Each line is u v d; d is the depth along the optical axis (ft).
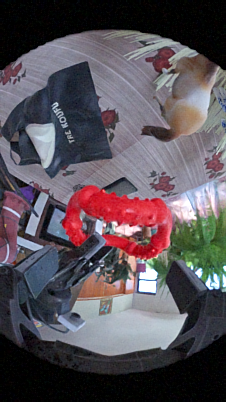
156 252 0.434
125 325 4.849
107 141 0.807
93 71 0.330
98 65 0.288
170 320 4.519
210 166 0.813
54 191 1.492
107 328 4.322
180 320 3.979
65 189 1.435
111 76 0.367
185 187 1.139
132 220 0.257
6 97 0.286
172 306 6.163
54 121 0.585
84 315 5.432
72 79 0.364
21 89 0.301
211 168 0.827
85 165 1.060
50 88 0.338
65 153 0.924
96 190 0.302
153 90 0.419
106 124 0.691
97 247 0.472
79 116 0.626
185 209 6.288
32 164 1.050
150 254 0.451
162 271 5.699
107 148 0.860
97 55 0.210
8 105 0.373
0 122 0.485
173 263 0.212
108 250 0.618
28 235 4.352
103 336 3.204
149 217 0.261
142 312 7.314
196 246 3.211
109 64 0.283
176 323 3.731
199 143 0.661
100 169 1.094
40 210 5.222
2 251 0.948
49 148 0.684
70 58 0.201
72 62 0.238
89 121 0.664
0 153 0.822
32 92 0.373
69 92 0.450
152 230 9.873
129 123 0.668
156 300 7.642
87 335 3.081
